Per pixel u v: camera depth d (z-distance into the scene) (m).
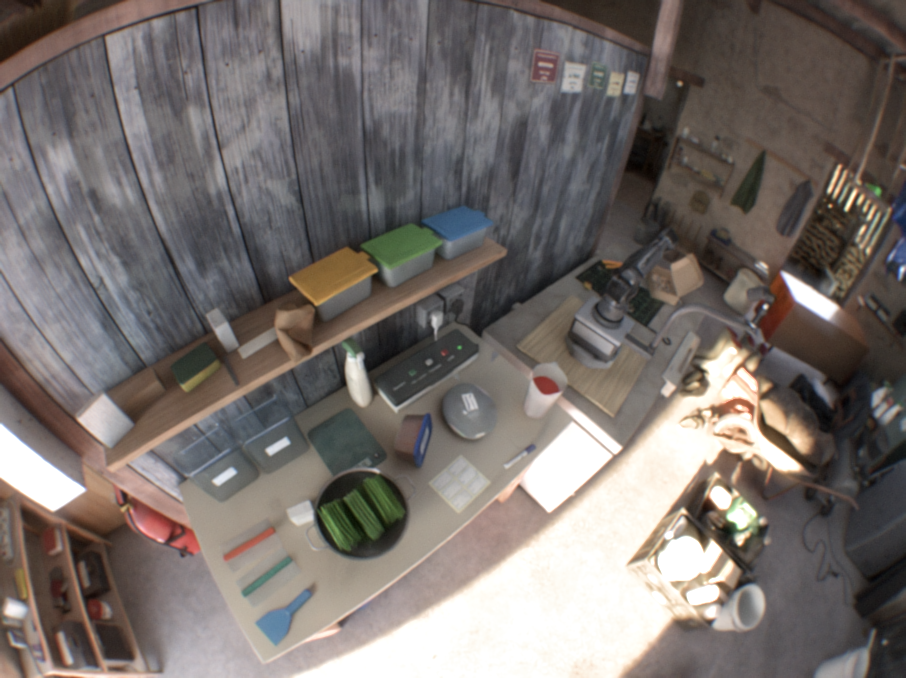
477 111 0.837
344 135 0.654
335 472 0.947
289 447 1.005
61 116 0.261
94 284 0.452
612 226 4.014
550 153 1.169
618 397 1.217
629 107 1.348
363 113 0.652
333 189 0.721
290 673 1.066
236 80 0.444
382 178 0.791
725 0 1.770
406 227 0.871
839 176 3.029
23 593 0.427
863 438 1.223
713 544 1.296
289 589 0.718
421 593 1.422
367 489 0.806
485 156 0.967
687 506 1.690
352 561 0.793
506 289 1.570
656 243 1.173
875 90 0.663
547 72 0.888
